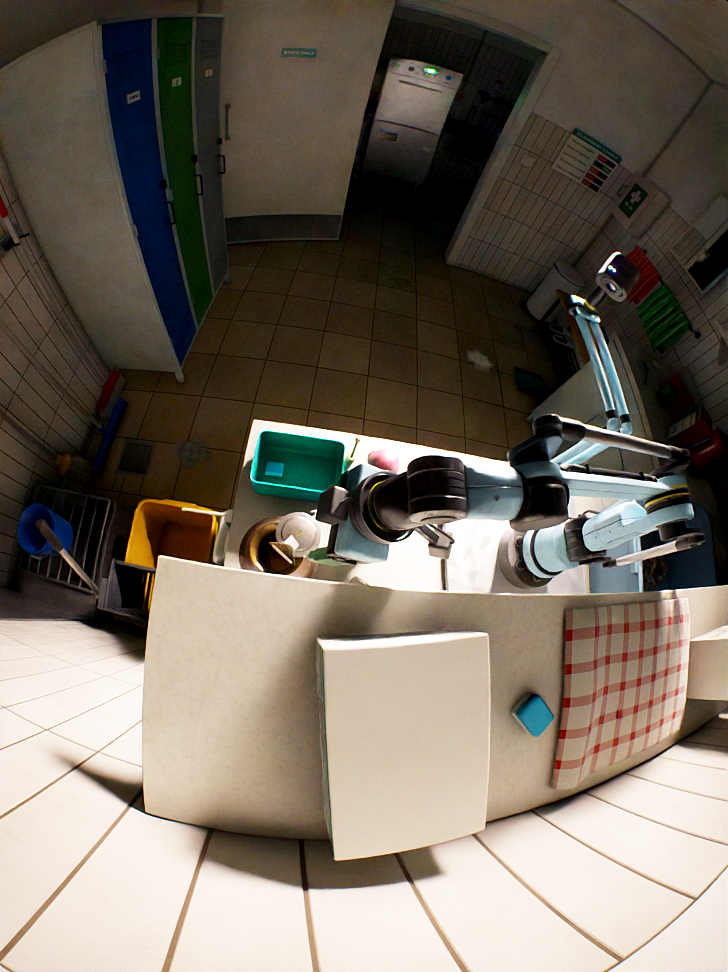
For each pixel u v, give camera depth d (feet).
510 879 0.421
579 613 0.944
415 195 9.794
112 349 4.653
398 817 0.516
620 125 3.079
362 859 0.560
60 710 0.944
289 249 7.368
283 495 2.311
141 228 2.813
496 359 7.330
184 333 5.083
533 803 0.745
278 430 2.521
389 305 7.221
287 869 0.488
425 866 0.525
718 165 1.943
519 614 0.950
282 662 0.794
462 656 0.658
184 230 3.838
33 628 1.969
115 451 5.035
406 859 0.560
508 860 0.502
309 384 6.127
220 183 4.245
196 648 0.760
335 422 5.974
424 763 0.568
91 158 1.625
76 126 1.198
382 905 0.379
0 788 0.319
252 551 1.748
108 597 2.910
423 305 7.449
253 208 6.275
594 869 0.360
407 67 5.016
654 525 1.100
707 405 3.855
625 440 0.919
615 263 1.314
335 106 4.085
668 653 0.991
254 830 0.610
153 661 0.723
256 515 2.294
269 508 2.327
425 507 0.819
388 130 7.460
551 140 4.181
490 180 5.628
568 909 0.256
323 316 6.744
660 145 3.001
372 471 1.173
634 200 4.236
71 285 3.204
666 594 1.098
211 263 5.294
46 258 2.654
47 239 2.373
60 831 0.322
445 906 0.362
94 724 0.971
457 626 0.906
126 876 0.294
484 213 6.588
